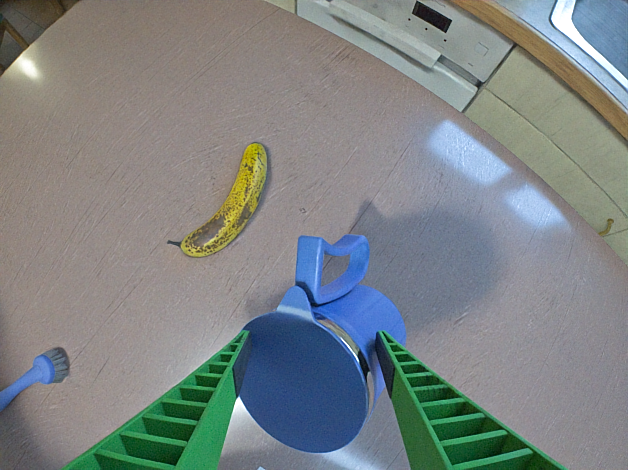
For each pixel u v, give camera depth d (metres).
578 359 0.377
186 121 0.433
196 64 0.460
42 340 0.349
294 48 0.473
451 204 0.422
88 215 0.394
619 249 0.538
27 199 0.395
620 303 0.401
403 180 0.426
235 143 0.428
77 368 0.345
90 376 0.344
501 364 0.374
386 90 0.461
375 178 0.425
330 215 0.410
